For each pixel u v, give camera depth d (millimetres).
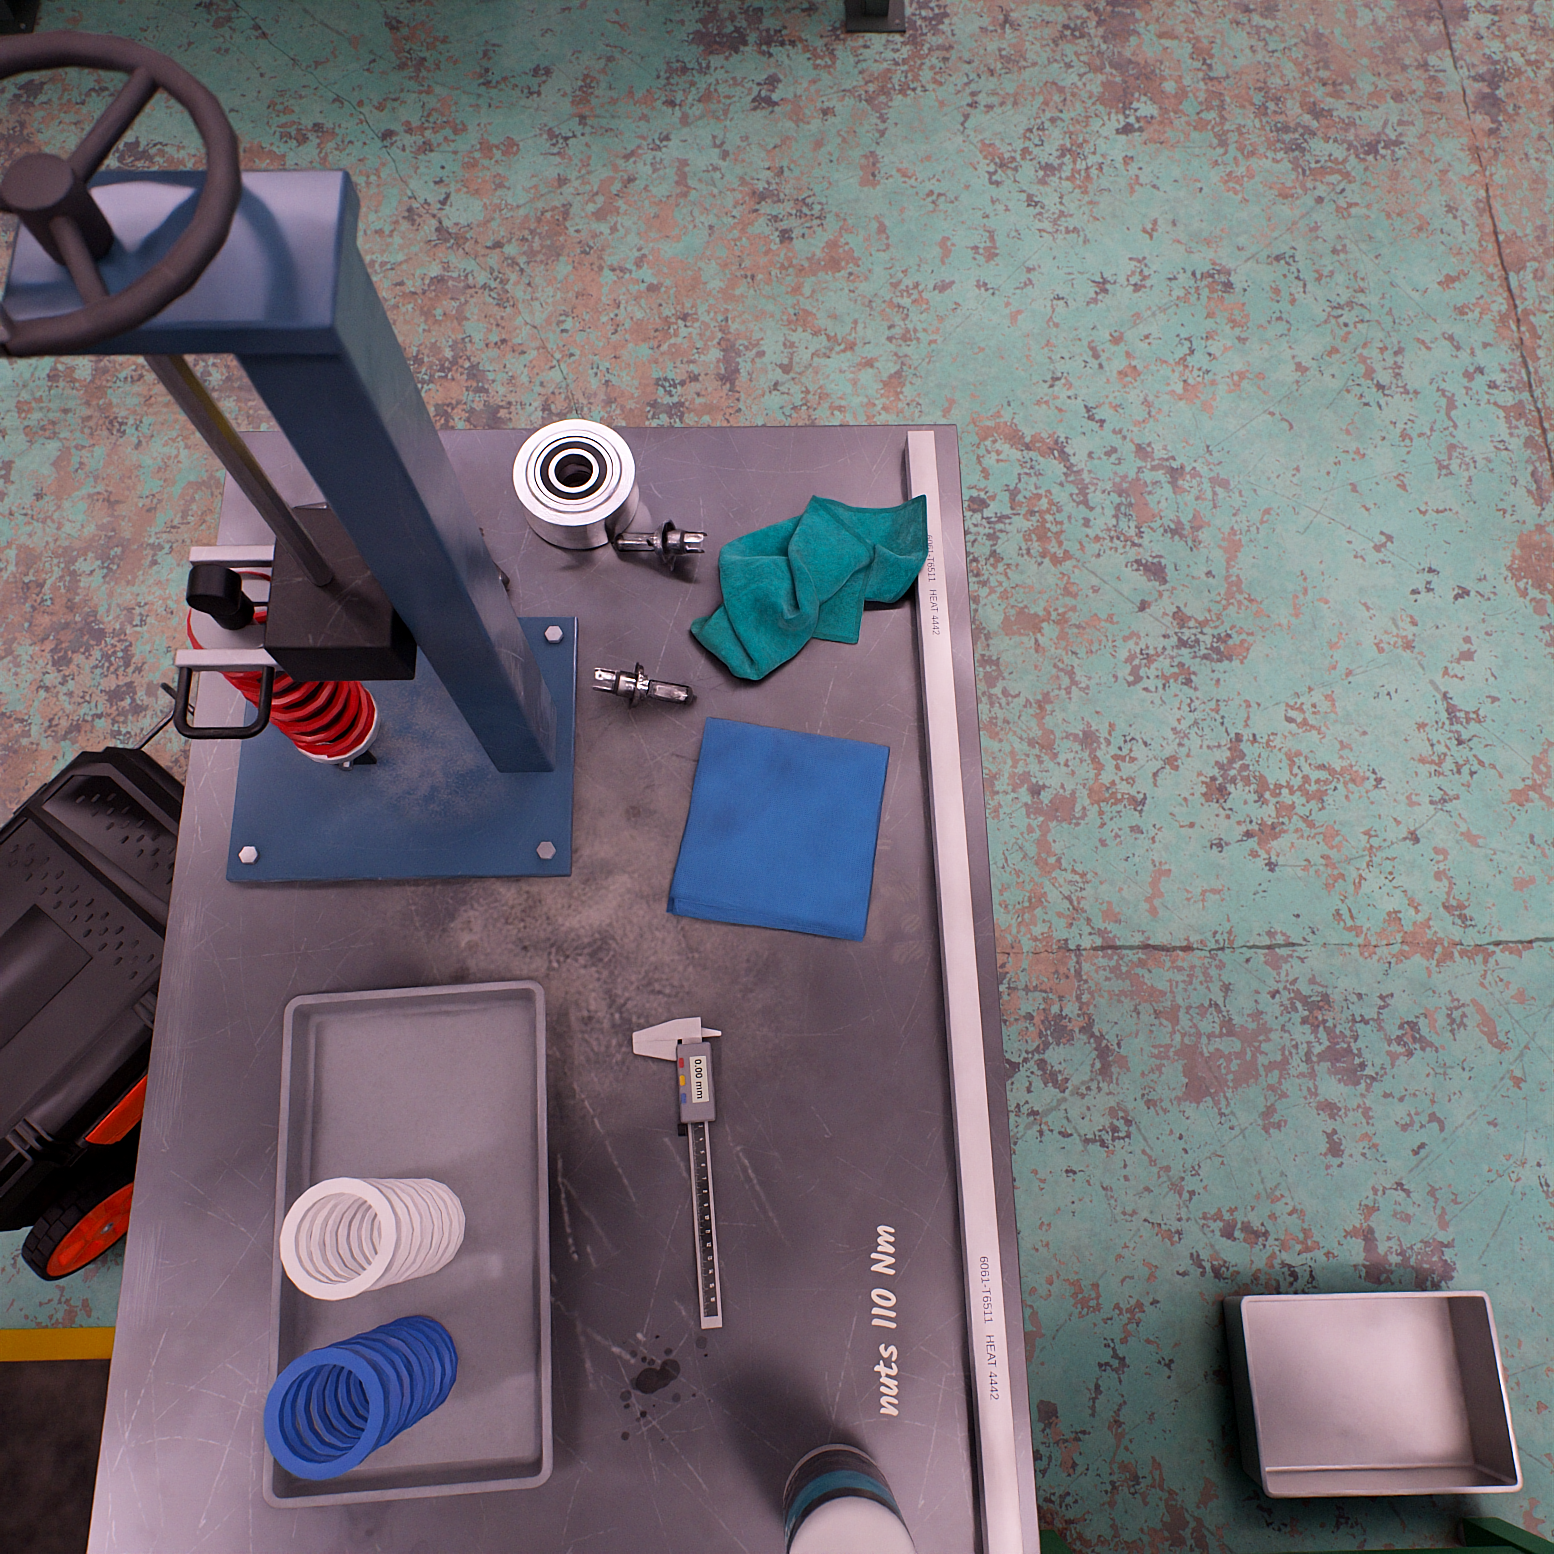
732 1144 1004
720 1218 987
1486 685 2112
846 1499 773
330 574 786
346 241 521
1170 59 2517
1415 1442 1756
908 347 2301
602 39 2513
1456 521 2206
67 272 508
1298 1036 1929
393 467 620
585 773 1097
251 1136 1001
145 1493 923
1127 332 2317
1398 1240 1841
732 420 2248
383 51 2496
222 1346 954
